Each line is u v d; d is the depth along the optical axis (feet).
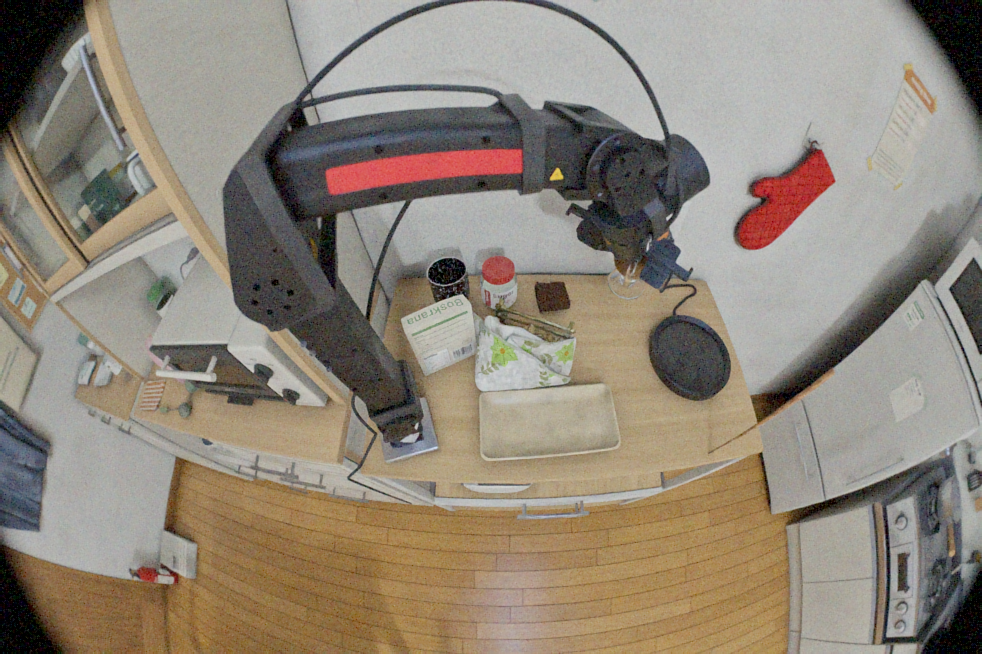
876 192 1.126
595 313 2.080
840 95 0.735
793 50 0.683
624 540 3.646
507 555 3.657
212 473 4.112
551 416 1.703
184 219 0.634
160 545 2.956
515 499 2.713
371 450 1.644
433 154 0.529
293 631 2.836
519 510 3.986
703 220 1.805
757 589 2.834
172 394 1.825
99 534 1.667
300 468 2.040
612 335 1.984
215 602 2.813
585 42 1.004
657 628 2.860
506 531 3.837
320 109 1.239
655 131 1.352
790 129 1.089
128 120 0.307
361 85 1.169
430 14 0.901
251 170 0.359
